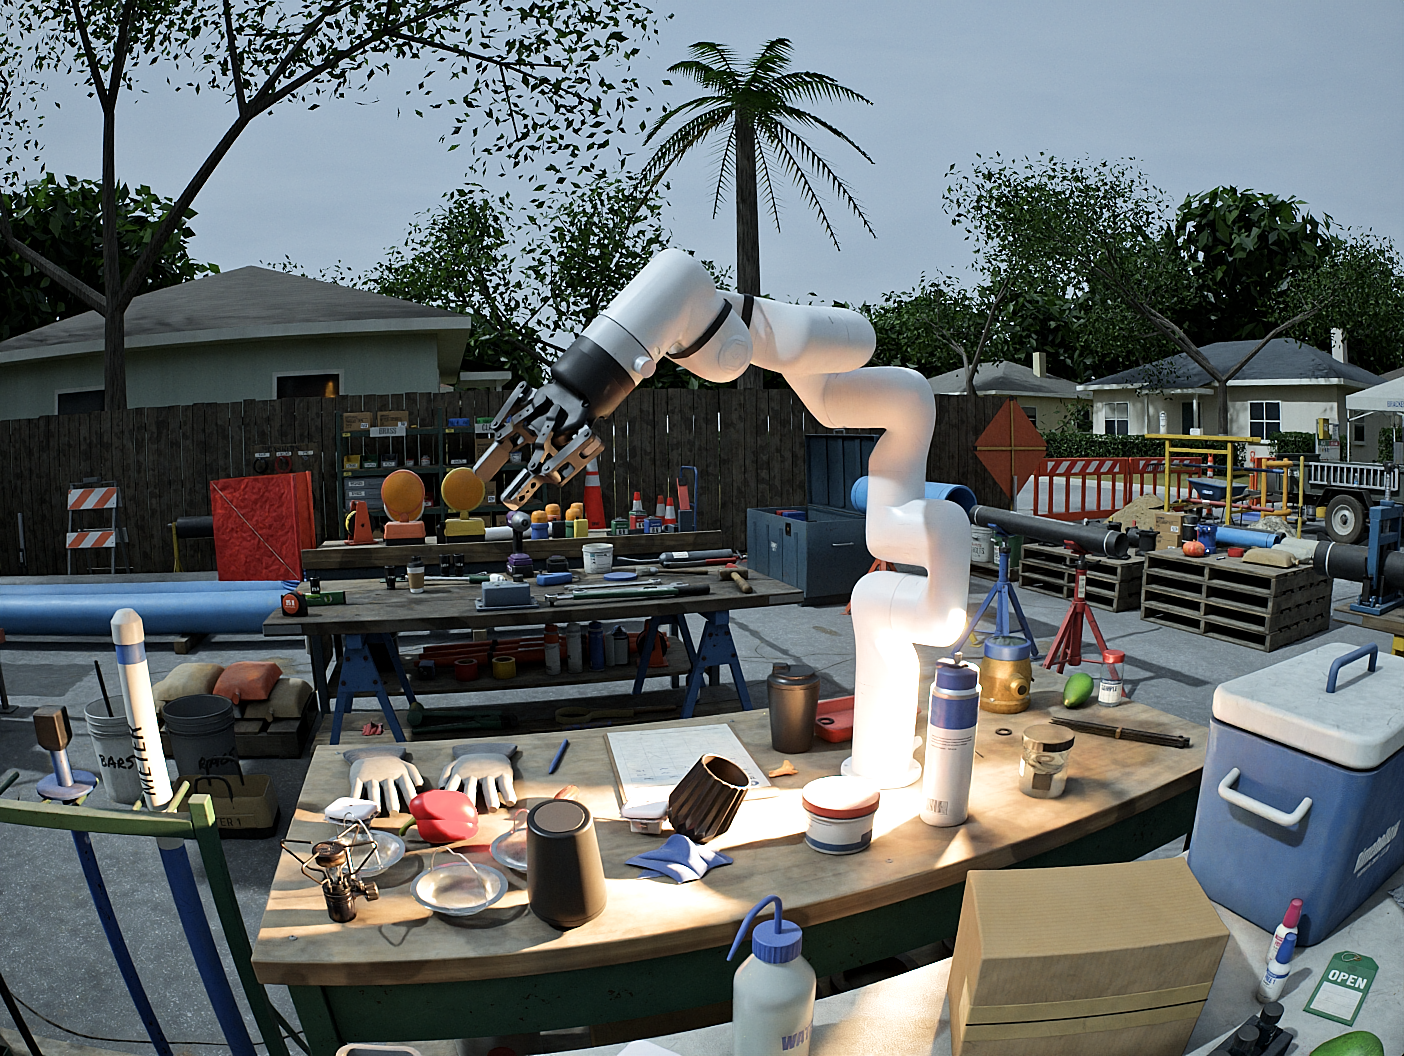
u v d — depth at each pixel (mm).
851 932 887
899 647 1130
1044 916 587
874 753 1124
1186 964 501
